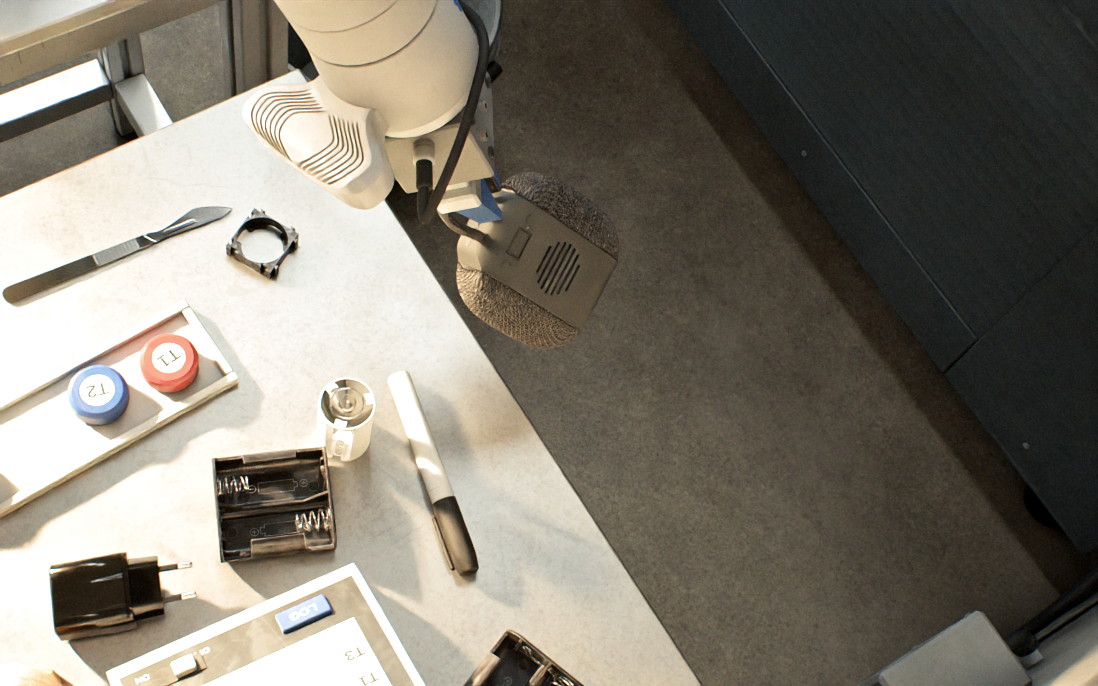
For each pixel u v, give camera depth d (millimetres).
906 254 1835
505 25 2111
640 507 1875
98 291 1031
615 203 2030
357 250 1068
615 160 2054
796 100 1887
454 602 984
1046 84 1517
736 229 2040
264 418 1013
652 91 2103
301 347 1035
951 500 1935
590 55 2111
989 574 1905
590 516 1018
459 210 870
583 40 2119
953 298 1802
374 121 769
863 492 1923
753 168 2079
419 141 799
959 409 1984
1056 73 1498
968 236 1727
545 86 2083
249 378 1022
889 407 1972
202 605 962
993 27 1540
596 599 998
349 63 739
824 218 2064
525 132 2052
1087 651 1310
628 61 2116
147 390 1005
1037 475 1819
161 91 2001
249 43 1248
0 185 1921
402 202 1988
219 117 1092
